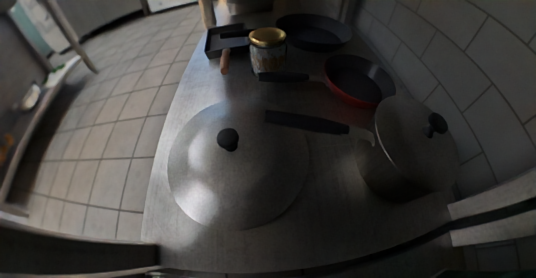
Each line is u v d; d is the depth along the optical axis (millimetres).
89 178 450
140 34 1121
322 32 580
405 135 213
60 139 535
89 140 540
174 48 903
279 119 217
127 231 378
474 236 173
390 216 253
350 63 446
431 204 259
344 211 261
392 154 207
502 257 127
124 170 482
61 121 604
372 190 279
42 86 517
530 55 87
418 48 355
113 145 533
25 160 435
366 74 445
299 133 327
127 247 156
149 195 262
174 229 236
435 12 262
